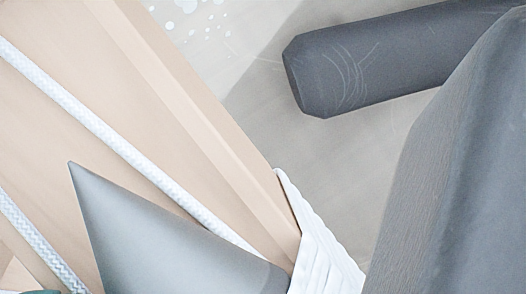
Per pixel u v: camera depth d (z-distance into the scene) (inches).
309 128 24.51
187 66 10.31
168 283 8.50
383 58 23.13
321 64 22.98
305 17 23.95
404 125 25.00
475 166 2.76
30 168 9.20
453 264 2.69
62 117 9.17
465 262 2.68
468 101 2.87
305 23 23.98
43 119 9.16
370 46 23.10
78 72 9.07
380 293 3.16
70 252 9.32
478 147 2.77
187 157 9.22
